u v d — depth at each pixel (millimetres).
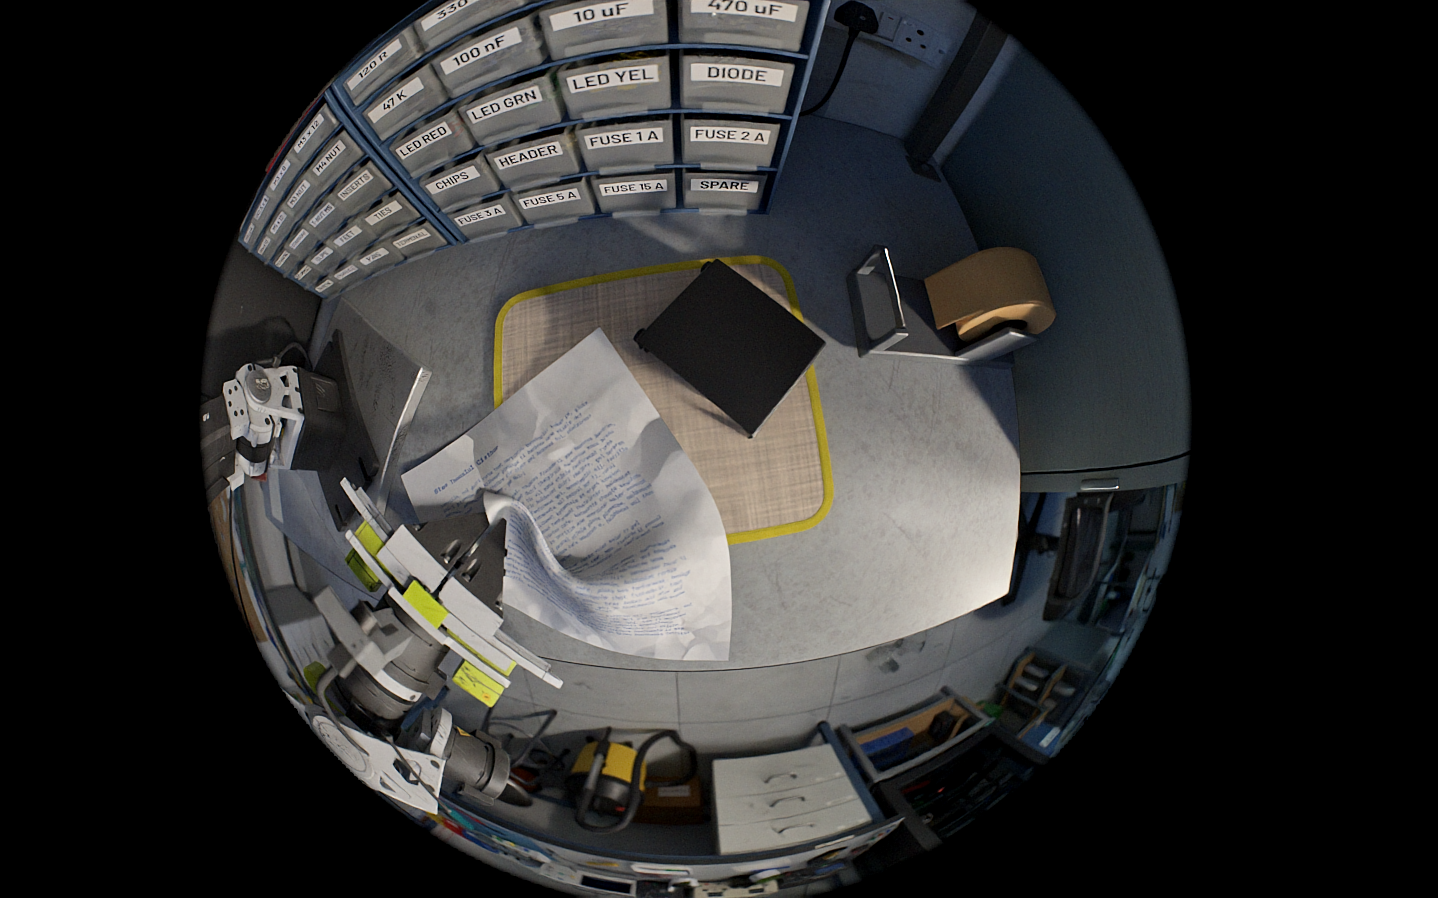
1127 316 87
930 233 286
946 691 905
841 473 253
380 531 147
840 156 298
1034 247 212
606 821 663
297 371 166
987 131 197
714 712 969
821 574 242
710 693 983
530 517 217
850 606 238
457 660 966
